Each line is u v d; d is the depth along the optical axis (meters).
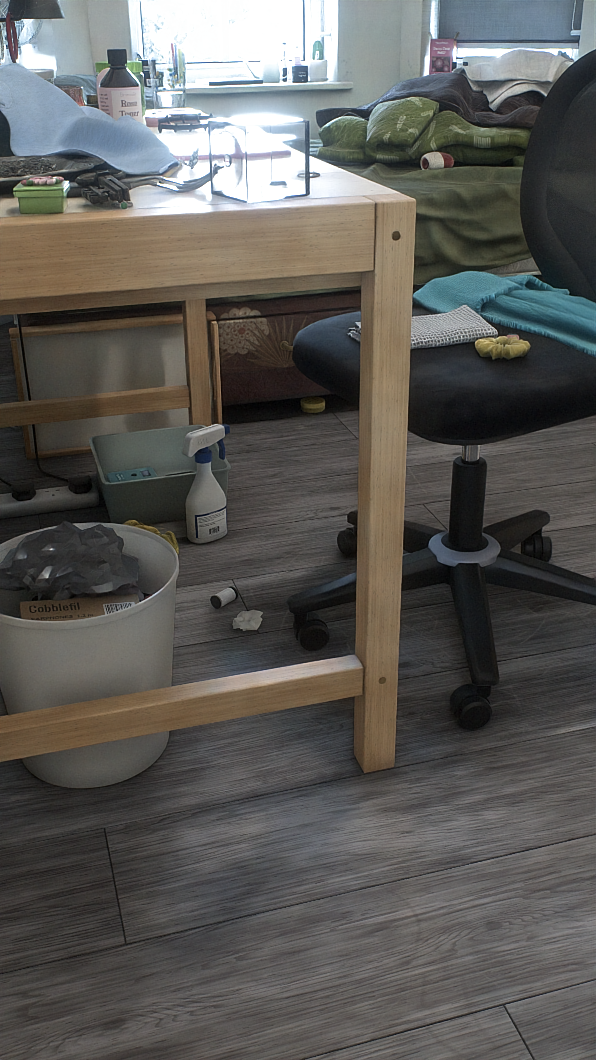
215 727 1.514
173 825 1.333
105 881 1.249
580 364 1.419
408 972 1.127
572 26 3.689
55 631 1.254
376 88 3.967
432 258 2.535
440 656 1.673
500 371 1.392
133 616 1.285
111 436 2.270
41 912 1.207
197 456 1.970
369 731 1.389
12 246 1.003
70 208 1.068
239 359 2.516
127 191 1.056
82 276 1.033
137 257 1.041
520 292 1.628
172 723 1.300
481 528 1.683
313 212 1.072
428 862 1.271
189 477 2.082
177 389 2.338
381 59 3.927
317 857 1.280
